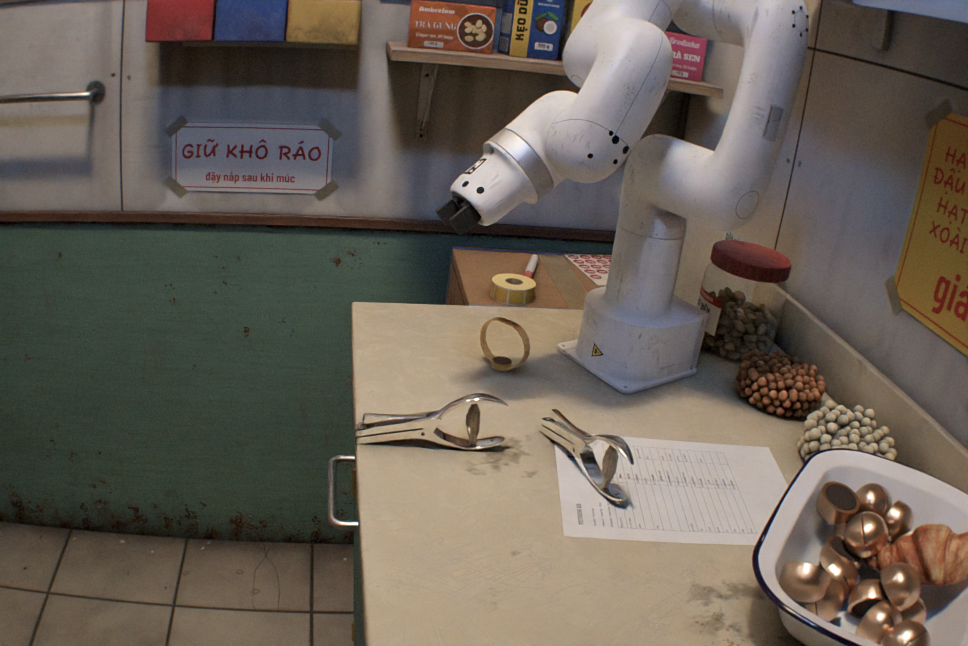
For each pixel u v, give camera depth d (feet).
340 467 5.305
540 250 4.661
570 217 4.816
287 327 4.790
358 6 3.723
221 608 4.780
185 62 3.993
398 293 4.823
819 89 3.146
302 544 5.535
